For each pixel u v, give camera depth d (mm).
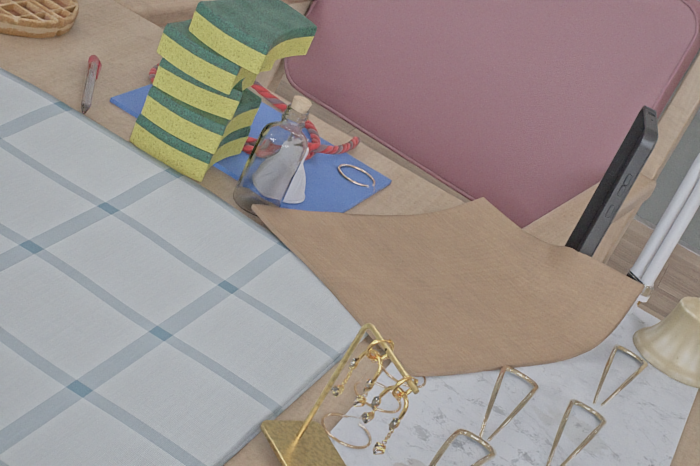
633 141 1467
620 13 2033
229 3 1319
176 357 1083
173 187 1287
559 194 2083
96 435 968
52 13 1479
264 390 1097
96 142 1299
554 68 2061
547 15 2060
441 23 2107
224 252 1241
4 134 1247
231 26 1288
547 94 2068
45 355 1017
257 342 1146
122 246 1175
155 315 1118
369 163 1542
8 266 1083
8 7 1451
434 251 1420
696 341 1411
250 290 1209
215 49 1301
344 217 1394
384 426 1130
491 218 1504
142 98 1433
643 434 1293
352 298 1257
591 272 1410
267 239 1290
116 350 1059
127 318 1099
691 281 3871
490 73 2090
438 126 2128
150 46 1558
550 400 1274
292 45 1339
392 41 2136
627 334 1450
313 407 1040
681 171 4593
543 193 2090
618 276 1398
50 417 965
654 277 1465
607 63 2042
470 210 1508
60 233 1152
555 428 1237
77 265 1124
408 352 1228
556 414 1257
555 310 1402
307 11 2214
